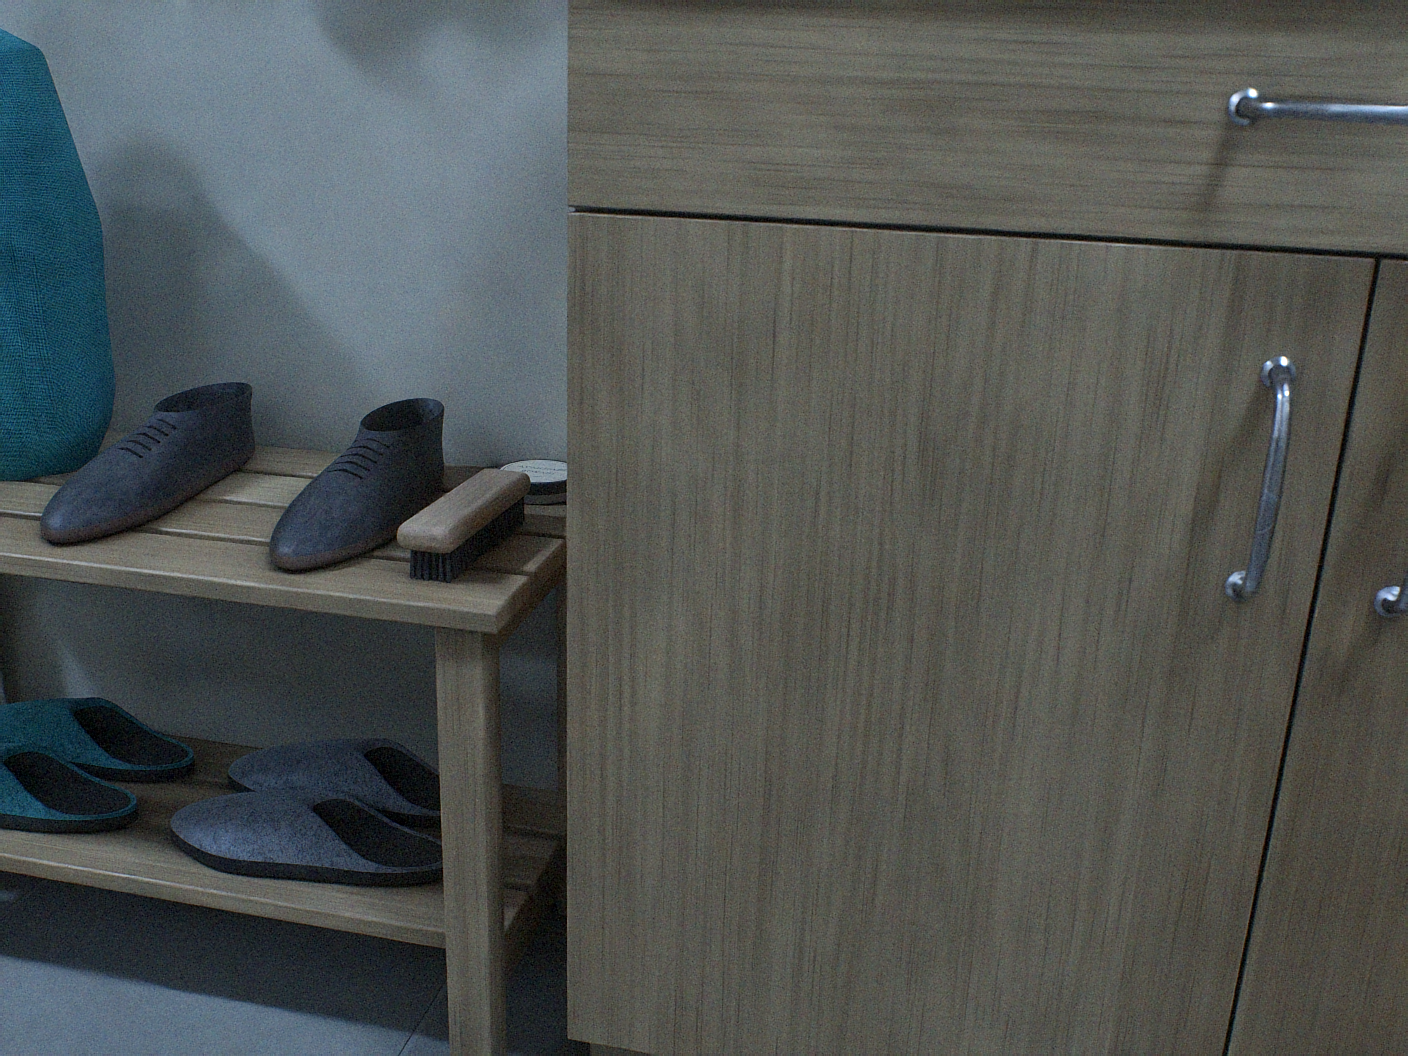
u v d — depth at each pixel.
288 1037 1.144
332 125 1.179
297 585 0.946
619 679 0.901
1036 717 0.845
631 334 0.825
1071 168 0.741
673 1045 0.985
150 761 1.263
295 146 1.193
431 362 1.229
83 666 1.423
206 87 1.194
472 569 1.002
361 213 1.199
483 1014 1.035
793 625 0.861
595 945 0.973
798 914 0.927
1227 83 0.711
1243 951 0.877
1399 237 0.716
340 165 1.189
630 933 0.963
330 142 1.185
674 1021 0.978
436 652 0.944
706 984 0.962
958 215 0.762
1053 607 0.820
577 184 0.803
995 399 0.789
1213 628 0.803
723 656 0.879
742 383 0.819
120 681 1.418
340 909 1.086
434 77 1.147
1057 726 0.844
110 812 1.177
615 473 0.856
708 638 0.877
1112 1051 0.907
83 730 1.259
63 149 1.114
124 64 1.204
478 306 1.202
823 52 0.750
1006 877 0.884
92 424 1.167
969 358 0.785
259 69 1.178
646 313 0.819
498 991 1.048
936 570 0.829
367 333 1.234
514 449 1.237
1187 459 0.776
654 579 0.873
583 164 0.799
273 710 1.387
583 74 0.783
